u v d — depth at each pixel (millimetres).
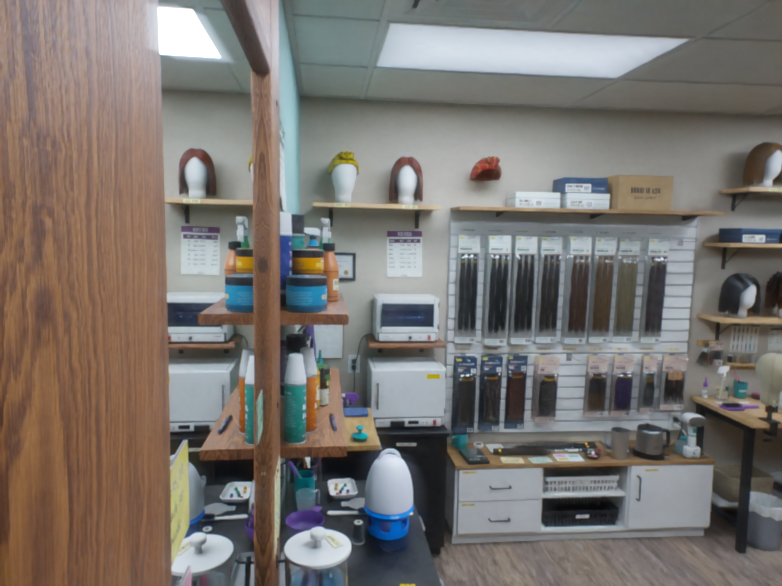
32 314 191
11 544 181
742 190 3487
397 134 3418
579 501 3745
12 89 179
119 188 270
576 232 3591
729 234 3582
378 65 2671
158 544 340
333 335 3489
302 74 2850
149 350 317
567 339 3589
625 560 3309
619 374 3663
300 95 3318
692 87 2986
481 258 3550
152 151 321
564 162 3552
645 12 1998
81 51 229
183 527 470
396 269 3506
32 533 193
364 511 1947
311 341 2615
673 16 2033
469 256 3460
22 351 185
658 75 2769
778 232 3519
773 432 3290
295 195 2848
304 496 1998
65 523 218
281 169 1877
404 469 1808
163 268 343
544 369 3557
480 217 3512
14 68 180
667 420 3814
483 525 3388
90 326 237
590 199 3360
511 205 3398
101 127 248
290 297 1361
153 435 326
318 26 2179
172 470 433
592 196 3360
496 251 3428
